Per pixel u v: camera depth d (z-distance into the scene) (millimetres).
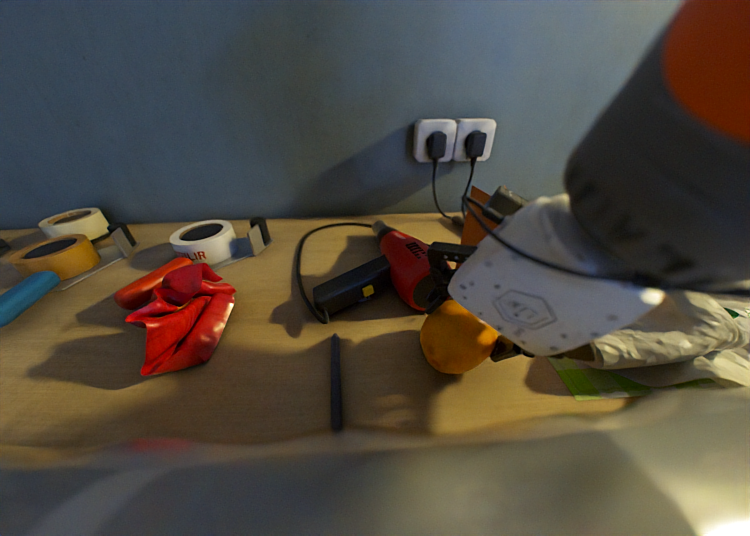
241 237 565
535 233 146
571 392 254
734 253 82
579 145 124
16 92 478
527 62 492
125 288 350
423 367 285
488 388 262
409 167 598
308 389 266
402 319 348
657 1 442
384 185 620
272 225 615
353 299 358
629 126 94
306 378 276
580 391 255
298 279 418
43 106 494
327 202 638
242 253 500
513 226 160
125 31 439
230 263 472
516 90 518
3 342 319
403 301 378
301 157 576
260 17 440
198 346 301
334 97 514
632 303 137
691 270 94
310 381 273
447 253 218
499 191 218
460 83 508
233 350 309
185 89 494
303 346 313
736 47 64
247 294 399
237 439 226
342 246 521
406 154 582
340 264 466
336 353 291
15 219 625
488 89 516
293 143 559
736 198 73
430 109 533
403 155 583
